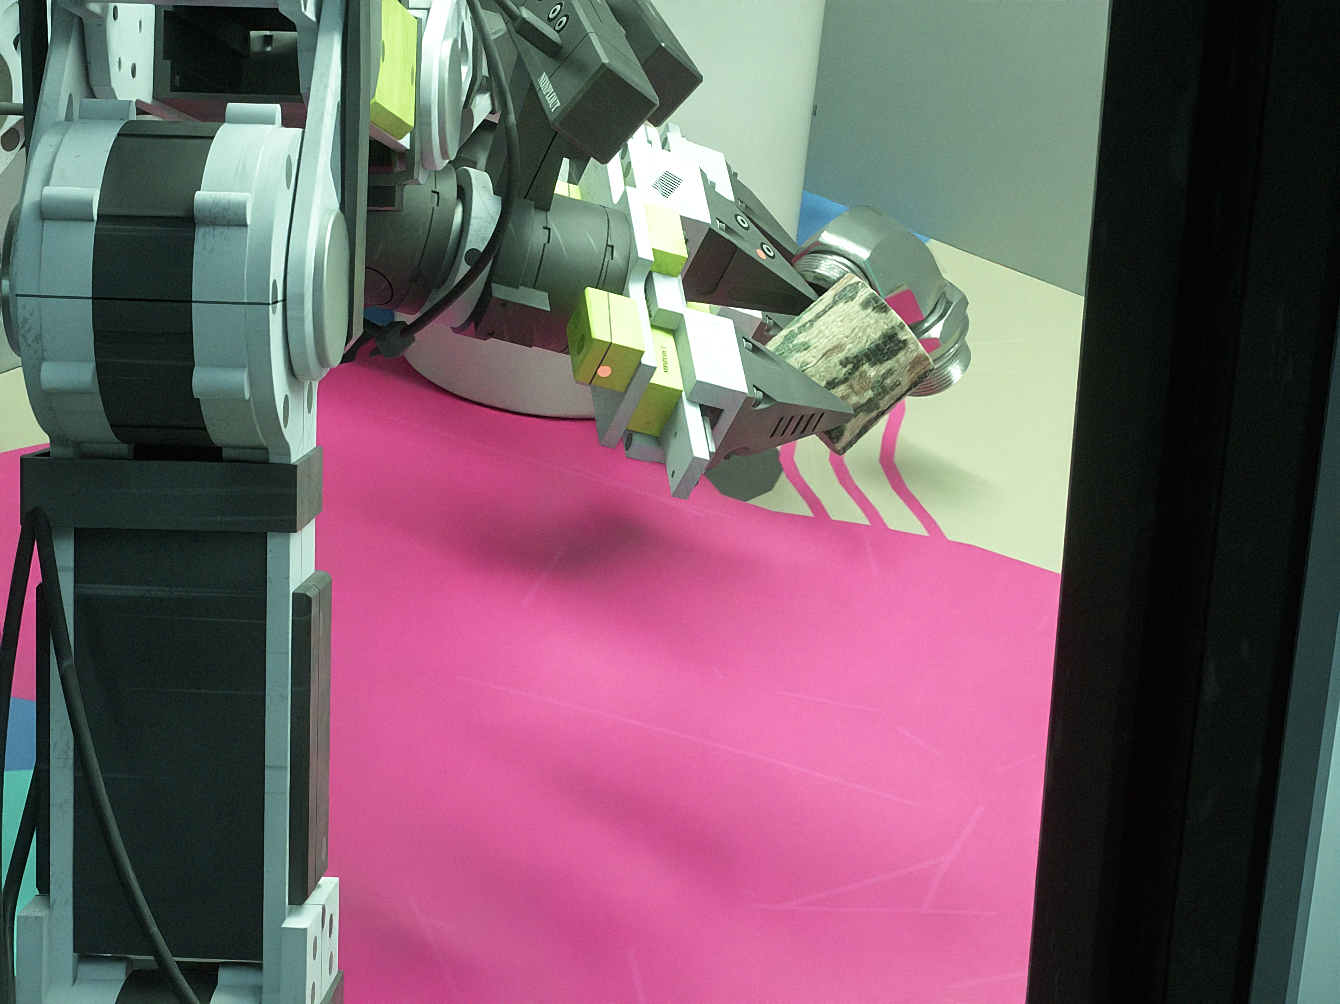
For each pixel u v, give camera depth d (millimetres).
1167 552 311
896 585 1389
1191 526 311
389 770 1250
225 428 743
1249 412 291
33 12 788
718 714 1290
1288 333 284
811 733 1278
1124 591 311
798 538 1428
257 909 776
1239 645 302
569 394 1525
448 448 1507
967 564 1407
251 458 764
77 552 766
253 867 775
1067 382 1579
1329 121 272
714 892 1176
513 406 1537
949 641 1345
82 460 756
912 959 1139
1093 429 307
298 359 747
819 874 1187
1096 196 296
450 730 1278
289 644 766
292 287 737
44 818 778
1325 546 290
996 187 1694
